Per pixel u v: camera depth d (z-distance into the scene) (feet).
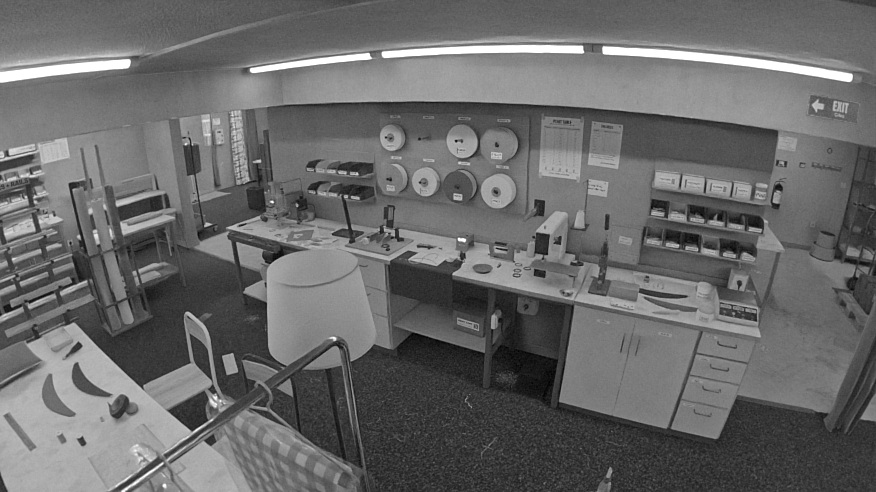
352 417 3.489
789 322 12.041
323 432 8.543
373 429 8.703
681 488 6.786
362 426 8.777
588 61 7.227
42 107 5.726
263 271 13.679
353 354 4.283
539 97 7.893
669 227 8.645
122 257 11.627
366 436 8.496
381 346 11.468
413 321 11.045
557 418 8.955
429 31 5.451
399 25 4.863
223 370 10.364
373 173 11.926
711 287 7.769
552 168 9.600
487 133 9.549
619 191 9.019
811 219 17.893
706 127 7.691
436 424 8.885
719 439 7.817
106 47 3.819
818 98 5.448
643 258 9.202
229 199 27.851
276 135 13.541
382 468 7.682
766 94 5.898
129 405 5.230
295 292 3.945
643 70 6.814
